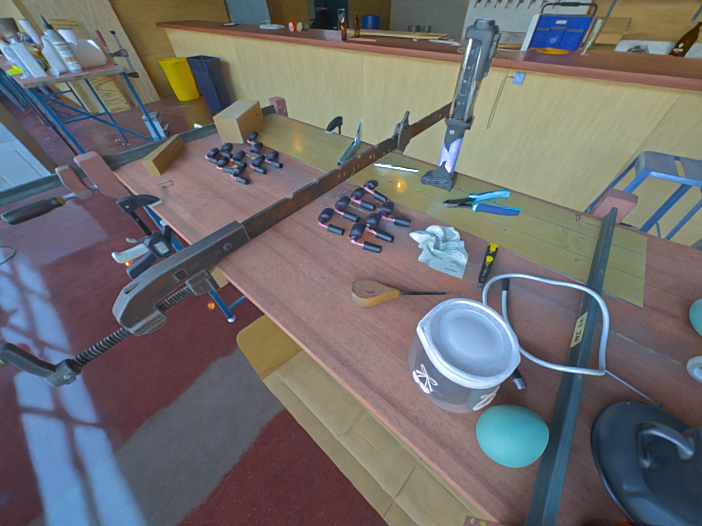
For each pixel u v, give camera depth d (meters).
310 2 7.749
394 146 0.880
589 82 1.712
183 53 4.787
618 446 0.306
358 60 2.663
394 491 1.056
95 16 4.005
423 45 2.327
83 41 1.903
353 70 2.764
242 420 1.249
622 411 0.327
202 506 1.042
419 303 0.458
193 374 1.403
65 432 1.227
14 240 2.200
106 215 2.426
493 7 3.201
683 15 2.574
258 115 1.025
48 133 3.899
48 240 2.193
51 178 0.739
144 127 4.004
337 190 0.719
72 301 1.751
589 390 0.356
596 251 0.526
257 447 1.174
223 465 1.131
